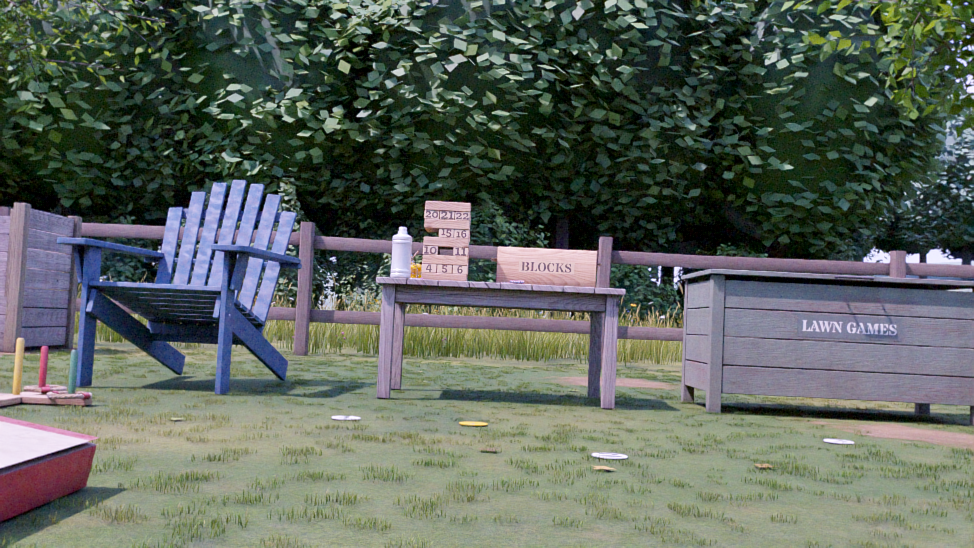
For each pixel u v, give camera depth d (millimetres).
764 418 3746
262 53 32968
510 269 4096
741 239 41933
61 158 34098
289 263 4280
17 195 37018
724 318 3860
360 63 32124
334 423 2857
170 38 34453
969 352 3868
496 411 3482
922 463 2604
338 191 33935
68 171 34547
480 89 31588
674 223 35628
